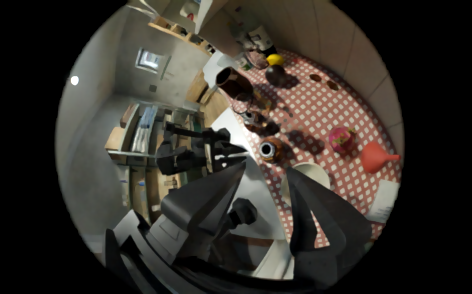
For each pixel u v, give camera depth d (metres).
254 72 0.402
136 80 1.256
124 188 0.742
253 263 0.799
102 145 0.627
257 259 0.795
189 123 1.986
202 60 1.690
